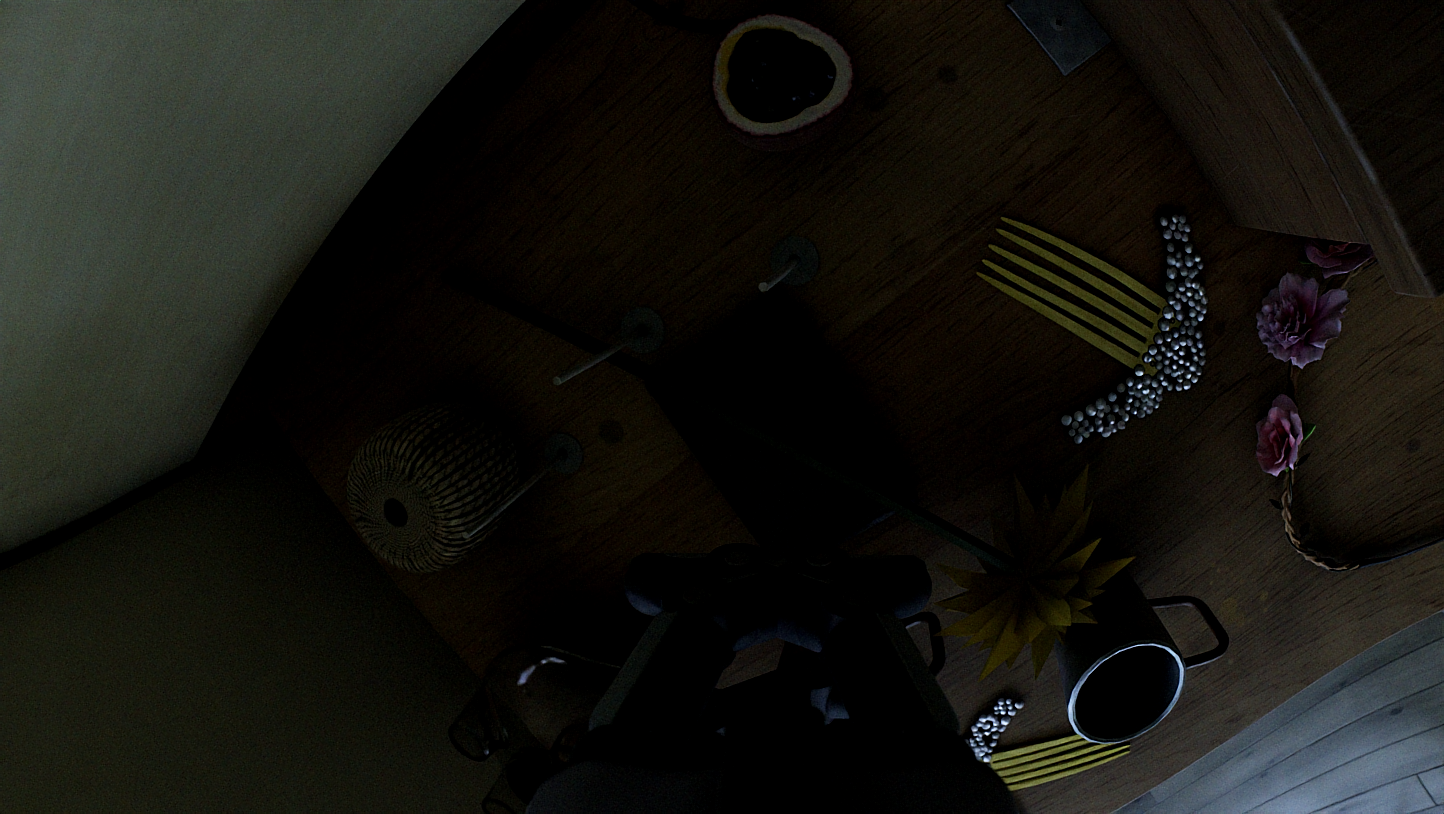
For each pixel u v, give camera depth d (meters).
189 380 0.322
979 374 0.313
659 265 0.332
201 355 0.314
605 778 0.110
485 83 0.325
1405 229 0.144
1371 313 0.253
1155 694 0.260
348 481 0.323
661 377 0.314
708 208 0.320
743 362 0.325
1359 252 0.225
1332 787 1.098
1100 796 0.359
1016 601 0.282
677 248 0.328
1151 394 0.291
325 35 0.201
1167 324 0.281
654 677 0.142
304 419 0.406
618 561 0.380
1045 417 0.311
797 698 0.188
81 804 0.229
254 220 0.263
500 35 0.293
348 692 0.409
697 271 0.329
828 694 0.191
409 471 0.310
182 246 0.229
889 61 0.285
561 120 0.323
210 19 0.149
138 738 0.266
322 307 0.403
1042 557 0.286
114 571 0.307
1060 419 0.307
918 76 0.284
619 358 0.319
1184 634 0.321
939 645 0.294
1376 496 0.274
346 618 0.446
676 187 0.321
